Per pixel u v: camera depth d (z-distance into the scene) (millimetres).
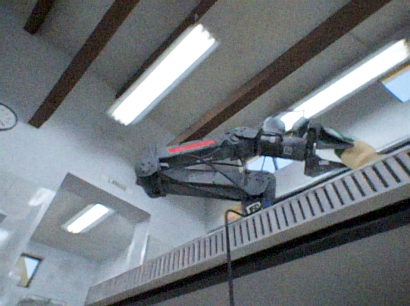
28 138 2187
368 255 448
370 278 528
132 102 2324
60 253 4697
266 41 3035
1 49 2439
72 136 2549
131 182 2838
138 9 2780
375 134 2435
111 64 3216
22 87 2400
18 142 2104
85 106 2900
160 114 3764
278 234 333
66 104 2702
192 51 2040
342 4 2766
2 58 2396
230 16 2838
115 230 4232
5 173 1906
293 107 3534
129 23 2879
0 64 2348
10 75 2368
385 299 633
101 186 2506
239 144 610
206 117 2488
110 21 1786
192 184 534
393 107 2460
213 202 3607
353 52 3140
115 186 2635
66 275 4586
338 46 3086
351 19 1793
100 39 1871
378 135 2407
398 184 265
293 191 1530
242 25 2906
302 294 597
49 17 2827
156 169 545
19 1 2715
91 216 3853
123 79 3362
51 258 4543
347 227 313
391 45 2913
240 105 2289
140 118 3600
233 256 379
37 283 4199
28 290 4063
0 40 2483
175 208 3180
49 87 2645
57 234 4309
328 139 538
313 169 599
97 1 2722
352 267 485
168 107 3679
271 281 534
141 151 3246
